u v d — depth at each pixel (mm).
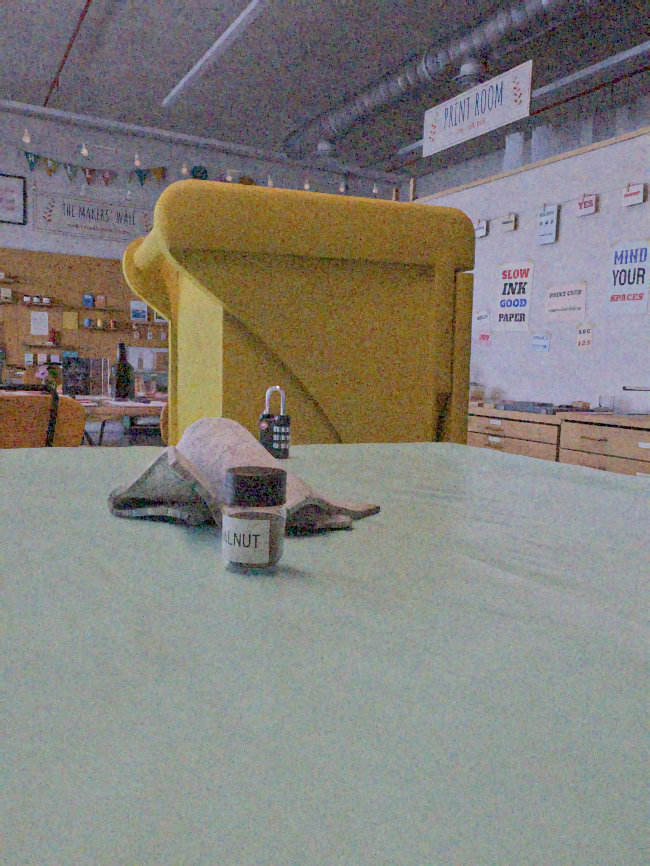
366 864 129
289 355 1488
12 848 129
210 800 146
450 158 9375
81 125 8645
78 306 8784
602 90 6948
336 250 1483
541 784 157
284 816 142
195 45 6325
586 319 3950
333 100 7499
